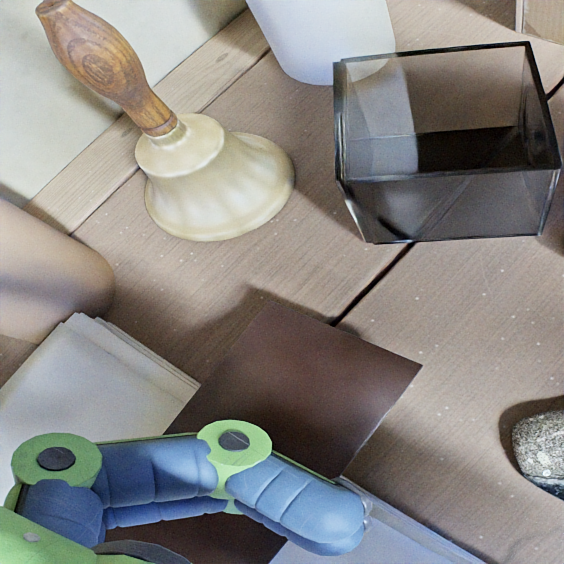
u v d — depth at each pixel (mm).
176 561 76
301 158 328
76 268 293
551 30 306
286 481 111
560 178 286
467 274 280
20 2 275
